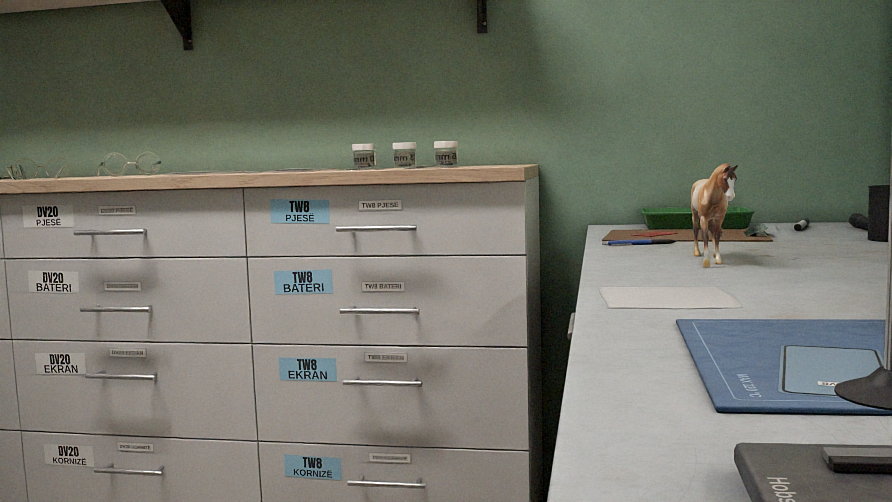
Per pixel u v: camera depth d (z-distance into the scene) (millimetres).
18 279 1904
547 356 2101
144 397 1884
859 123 1908
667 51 1963
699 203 1251
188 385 1861
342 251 1761
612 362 694
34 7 2184
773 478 391
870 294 974
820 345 708
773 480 389
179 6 2114
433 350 1752
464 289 1725
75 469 1939
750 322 812
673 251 1453
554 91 2020
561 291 2075
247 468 1860
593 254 1441
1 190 1862
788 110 1932
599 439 507
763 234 1631
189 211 1810
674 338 776
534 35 2012
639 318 874
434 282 1734
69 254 1874
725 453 476
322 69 2112
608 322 858
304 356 1804
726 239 1594
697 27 1945
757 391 579
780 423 525
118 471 1869
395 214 1732
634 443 498
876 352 674
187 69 2174
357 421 1801
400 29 2066
